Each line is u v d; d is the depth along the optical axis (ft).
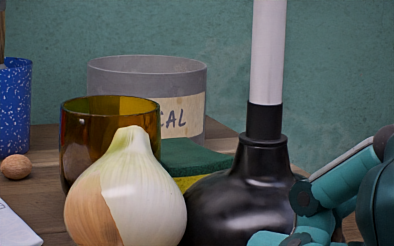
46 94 2.838
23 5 2.725
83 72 2.872
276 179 1.630
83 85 2.884
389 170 0.969
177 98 2.376
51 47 2.803
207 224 1.577
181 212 1.518
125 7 2.873
